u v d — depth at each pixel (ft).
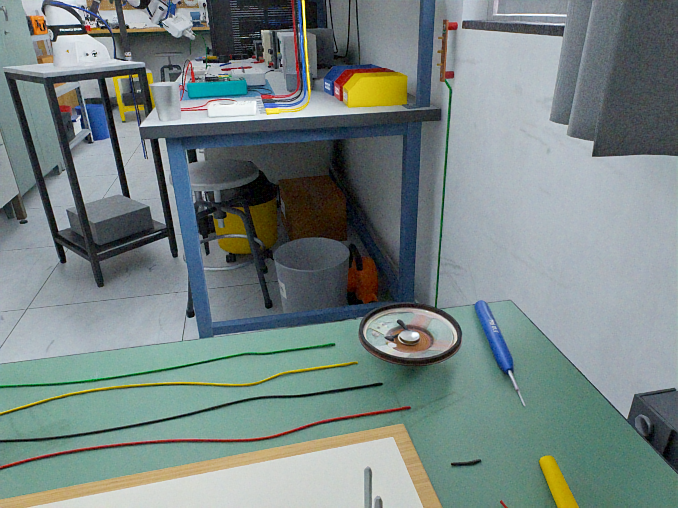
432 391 1.161
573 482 0.932
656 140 1.661
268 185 7.199
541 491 0.917
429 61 4.239
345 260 5.300
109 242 6.921
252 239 5.950
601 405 1.108
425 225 5.186
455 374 1.212
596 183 2.565
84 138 14.995
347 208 7.735
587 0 1.920
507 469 0.962
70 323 6.028
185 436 1.056
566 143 2.771
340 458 0.944
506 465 0.970
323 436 1.047
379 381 1.196
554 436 1.032
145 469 0.982
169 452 1.019
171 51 19.993
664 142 1.659
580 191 2.696
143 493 0.886
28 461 1.006
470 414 1.093
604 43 1.760
